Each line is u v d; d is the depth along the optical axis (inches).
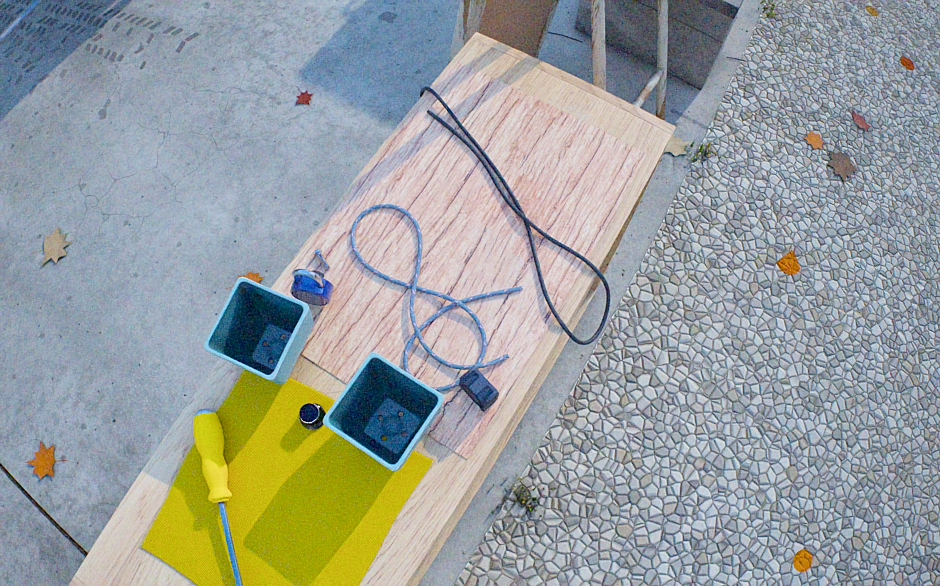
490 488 49.87
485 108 33.76
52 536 48.12
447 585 47.06
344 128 62.95
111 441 51.49
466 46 35.55
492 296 29.74
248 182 60.88
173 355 54.42
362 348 28.93
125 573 25.11
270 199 60.08
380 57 66.41
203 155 62.28
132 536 25.77
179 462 27.08
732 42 67.17
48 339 55.13
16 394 53.06
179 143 62.99
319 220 59.09
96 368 54.02
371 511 26.23
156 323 55.58
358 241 30.93
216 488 25.69
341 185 60.45
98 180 61.69
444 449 27.22
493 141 32.94
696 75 62.96
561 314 29.41
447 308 29.35
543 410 52.14
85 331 55.39
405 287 29.99
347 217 31.43
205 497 26.47
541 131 33.14
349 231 31.14
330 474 26.85
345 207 31.65
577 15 65.64
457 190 31.87
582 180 31.98
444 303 29.66
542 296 29.69
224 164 61.77
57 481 50.03
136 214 59.94
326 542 25.75
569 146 32.77
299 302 26.05
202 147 62.67
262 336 29.06
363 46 67.10
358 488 26.62
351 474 26.84
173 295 56.58
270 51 67.32
